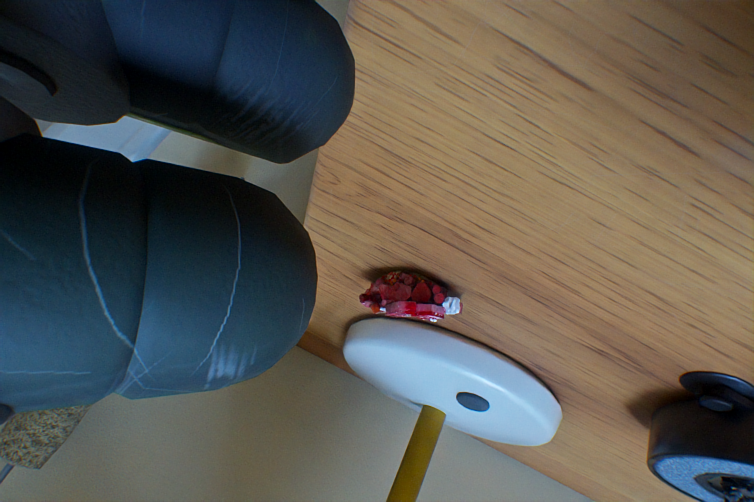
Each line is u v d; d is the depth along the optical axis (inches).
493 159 3.62
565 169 3.39
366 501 11.67
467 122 3.42
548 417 6.93
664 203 3.25
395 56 3.21
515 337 6.11
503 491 12.62
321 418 12.23
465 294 5.71
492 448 13.04
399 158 4.10
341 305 8.04
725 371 4.65
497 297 5.43
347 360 8.81
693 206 3.16
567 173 3.41
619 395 6.22
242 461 11.36
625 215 3.50
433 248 5.13
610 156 3.12
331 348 10.89
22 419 9.21
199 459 11.15
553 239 4.11
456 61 3.03
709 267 3.57
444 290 5.59
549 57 2.73
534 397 6.71
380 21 3.03
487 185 3.90
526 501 12.66
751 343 4.11
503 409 6.96
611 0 2.34
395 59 3.23
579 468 10.33
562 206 3.72
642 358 5.15
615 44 2.51
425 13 2.84
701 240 3.38
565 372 6.35
